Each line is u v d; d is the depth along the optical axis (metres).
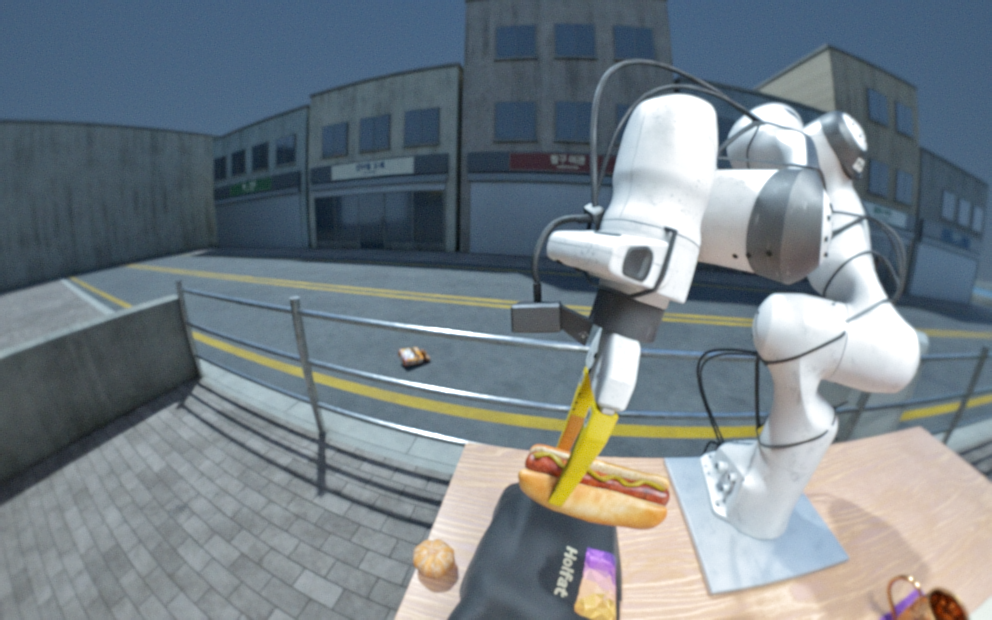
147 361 1.533
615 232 0.214
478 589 0.218
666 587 0.265
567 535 0.296
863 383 0.203
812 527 0.255
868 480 0.284
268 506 1.055
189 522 0.818
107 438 1.035
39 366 0.715
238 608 0.563
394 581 0.836
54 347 0.831
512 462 0.547
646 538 0.352
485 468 0.531
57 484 0.565
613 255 0.168
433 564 0.305
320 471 1.344
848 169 0.254
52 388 0.784
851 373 0.214
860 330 0.208
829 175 0.289
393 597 0.770
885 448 0.329
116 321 1.295
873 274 0.221
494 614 0.200
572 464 0.212
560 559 0.261
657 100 0.196
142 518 0.715
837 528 0.236
